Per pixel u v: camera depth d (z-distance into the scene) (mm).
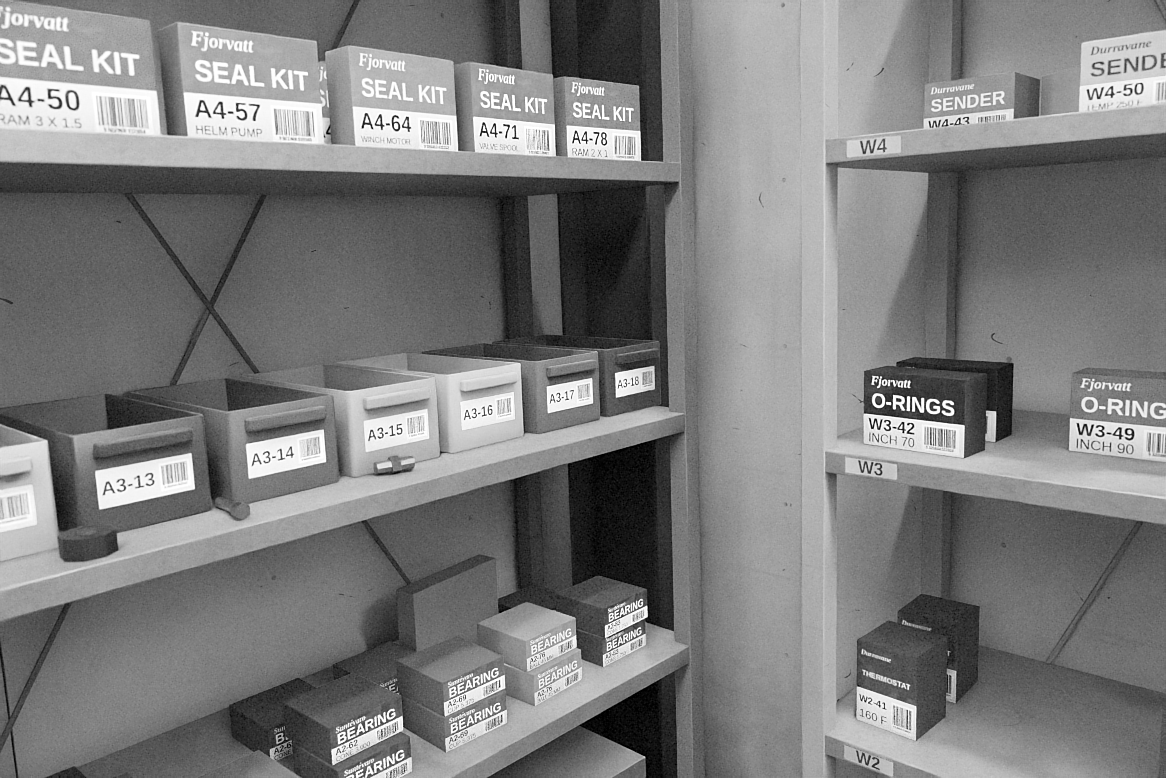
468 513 1809
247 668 1499
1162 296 1350
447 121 1227
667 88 1493
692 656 1617
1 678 1245
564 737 1718
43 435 1009
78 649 1312
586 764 1627
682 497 1580
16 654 1256
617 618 1554
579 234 1959
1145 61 1006
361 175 1119
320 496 1116
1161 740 1125
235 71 1017
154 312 1353
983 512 1567
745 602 1924
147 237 1338
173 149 923
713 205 1852
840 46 1631
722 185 1831
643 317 1889
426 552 1742
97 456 966
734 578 1935
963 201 1523
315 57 1082
